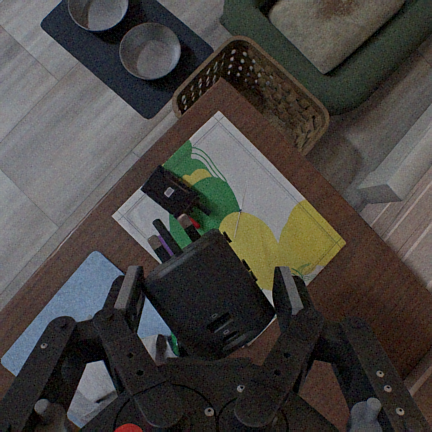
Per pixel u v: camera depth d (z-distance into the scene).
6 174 0.938
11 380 0.373
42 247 0.955
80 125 0.959
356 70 0.907
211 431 0.097
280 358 0.116
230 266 0.168
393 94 1.060
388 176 0.884
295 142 0.998
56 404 0.110
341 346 0.138
